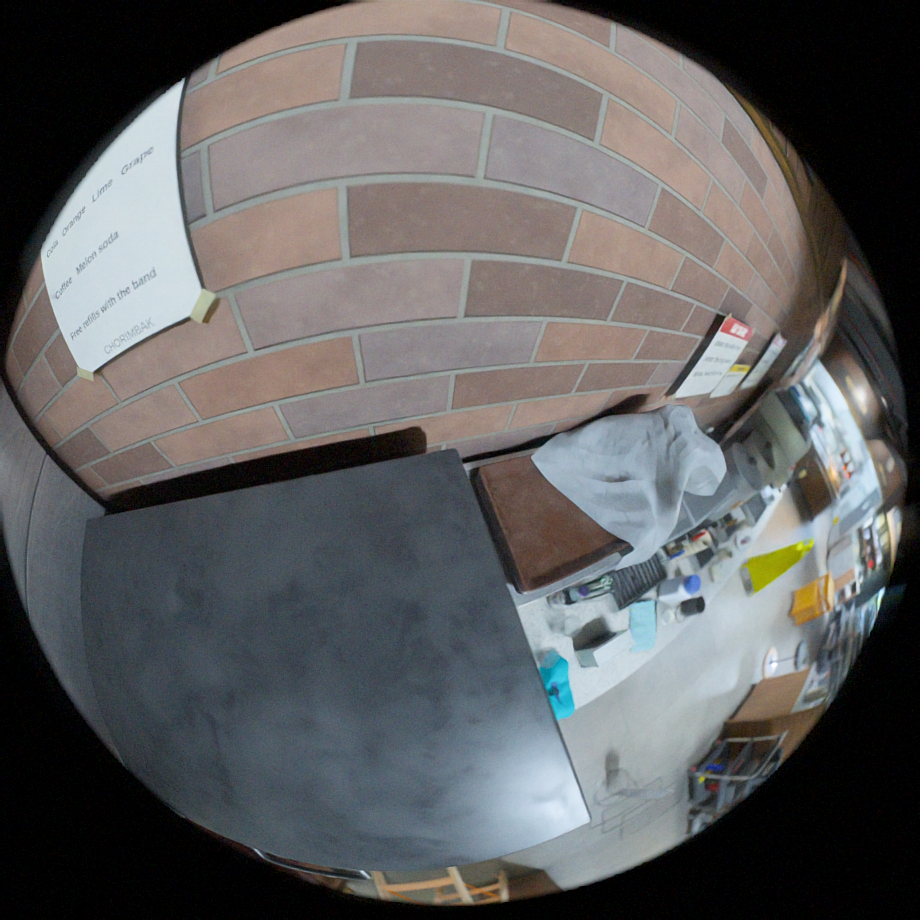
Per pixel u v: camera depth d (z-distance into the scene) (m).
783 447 0.791
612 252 0.246
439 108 0.101
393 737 0.144
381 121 0.103
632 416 0.478
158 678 0.104
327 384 0.303
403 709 0.162
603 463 0.519
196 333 0.185
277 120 0.070
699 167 0.122
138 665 0.098
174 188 0.061
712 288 0.310
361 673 0.176
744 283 0.301
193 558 0.201
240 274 0.167
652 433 0.443
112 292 0.083
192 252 0.126
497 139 0.132
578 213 0.202
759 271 0.269
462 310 0.279
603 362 0.415
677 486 0.417
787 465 0.767
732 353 0.474
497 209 0.192
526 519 0.444
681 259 0.258
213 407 0.260
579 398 0.482
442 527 0.262
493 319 0.299
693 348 0.451
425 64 0.059
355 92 0.072
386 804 0.094
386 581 0.227
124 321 0.111
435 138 0.126
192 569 0.194
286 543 0.233
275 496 0.259
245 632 0.175
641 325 0.361
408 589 0.225
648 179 0.159
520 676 0.185
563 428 0.555
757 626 1.313
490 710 0.166
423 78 0.072
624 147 0.129
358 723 0.148
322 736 0.133
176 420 0.245
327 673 0.171
